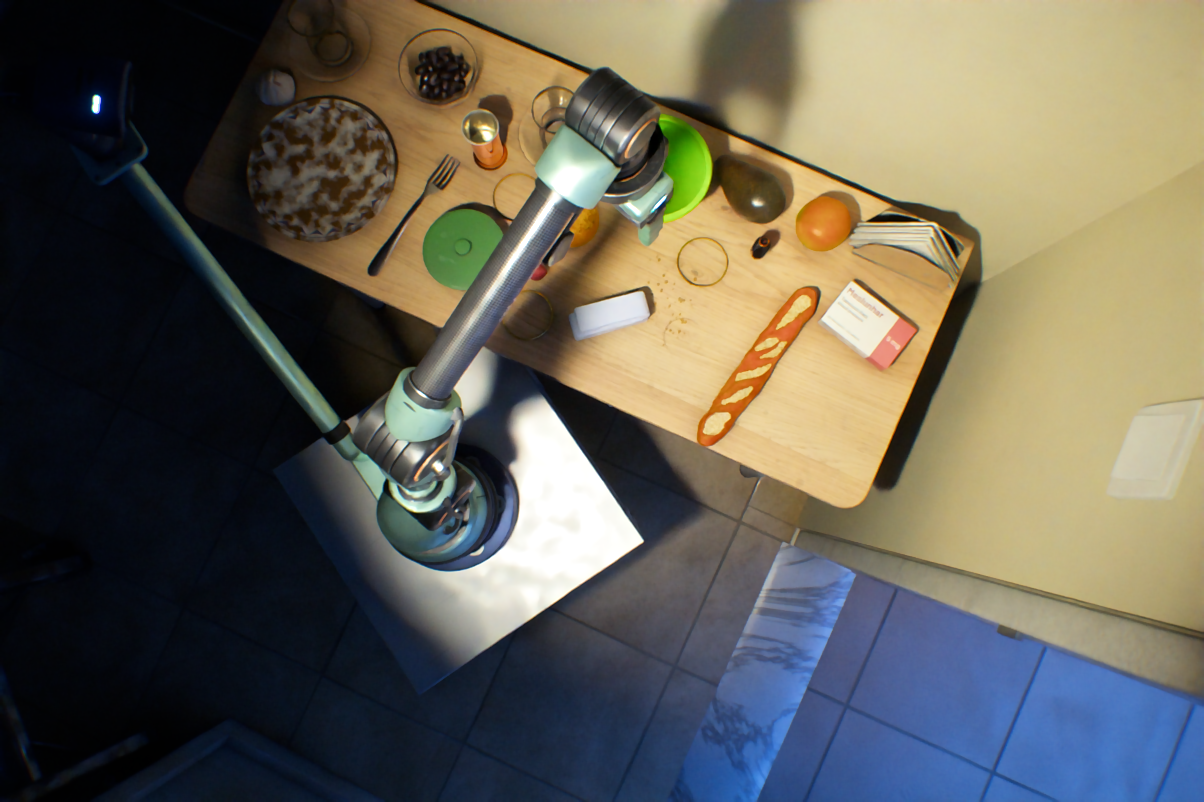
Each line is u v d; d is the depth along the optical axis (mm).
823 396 1152
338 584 1884
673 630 1861
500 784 1838
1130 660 627
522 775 1839
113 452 1920
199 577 1892
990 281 1303
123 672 1874
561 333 1166
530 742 1845
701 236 1175
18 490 1916
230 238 1961
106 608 1888
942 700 1837
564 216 584
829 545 1582
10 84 724
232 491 1907
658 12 1004
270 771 1762
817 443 1146
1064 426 864
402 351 1929
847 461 1143
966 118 934
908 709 1836
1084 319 927
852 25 866
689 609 1865
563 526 1243
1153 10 673
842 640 1853
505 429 1257
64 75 713
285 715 1859
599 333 1153
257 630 1877
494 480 1205
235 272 1953
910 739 1831
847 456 1144
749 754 1829
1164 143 823
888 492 1334
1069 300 987
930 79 895
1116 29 711
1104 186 939
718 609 1864
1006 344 1122
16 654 1882
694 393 1156
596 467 1758
